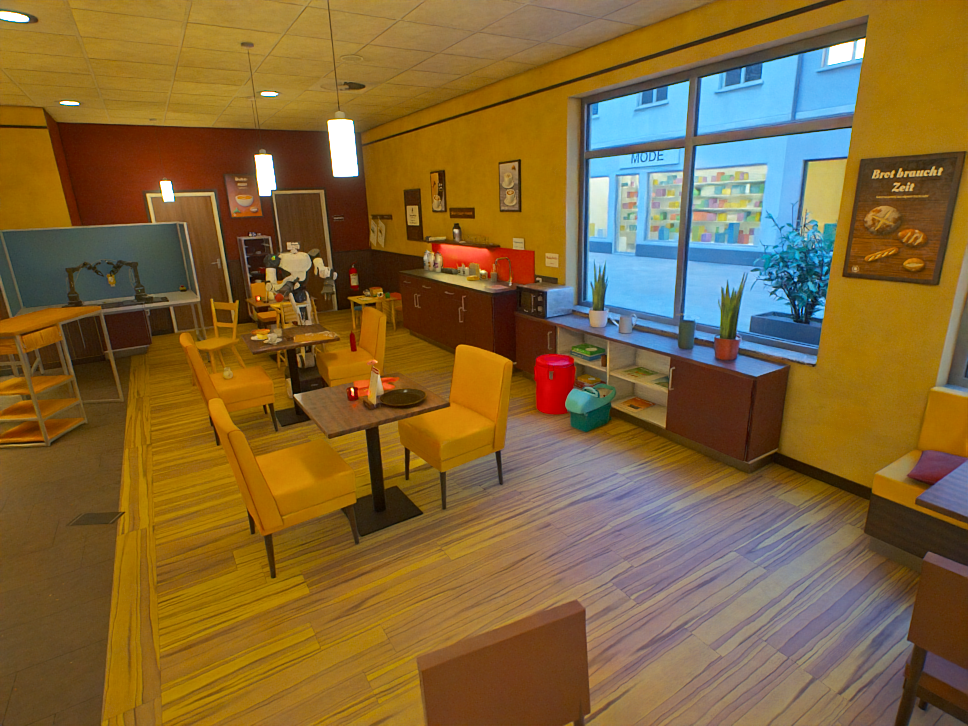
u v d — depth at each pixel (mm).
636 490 3380
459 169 6521
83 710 2019
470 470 3708
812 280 5054
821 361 3278
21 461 4100
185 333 4356
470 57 4575
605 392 4756
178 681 2129
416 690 2051
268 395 4364
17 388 4333
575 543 2886
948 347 2780
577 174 4981
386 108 6895
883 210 2845
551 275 5369
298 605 2511
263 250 8603
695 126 3919
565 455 3873
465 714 1191
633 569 2669
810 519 3018
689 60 3668
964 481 1983
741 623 2311
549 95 4923
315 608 2489
